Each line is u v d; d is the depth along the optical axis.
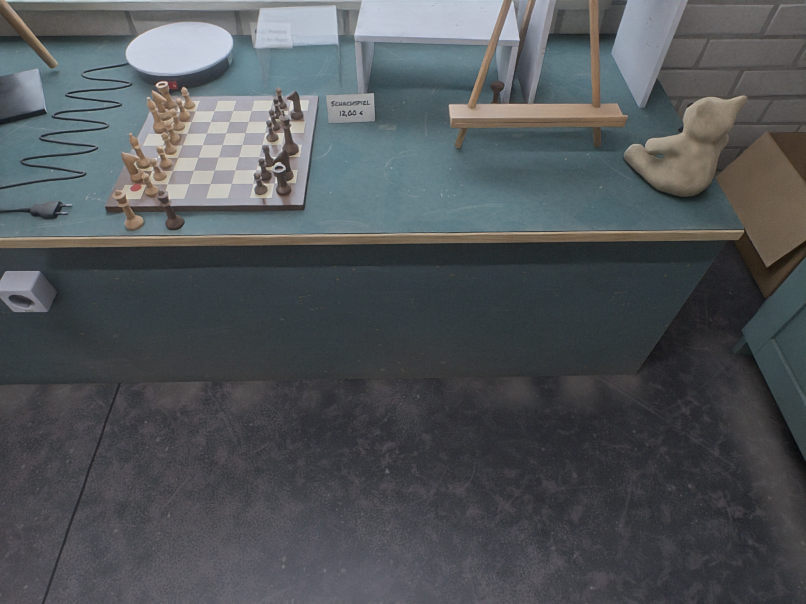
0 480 1.107
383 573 1.004
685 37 1.293
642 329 1.118
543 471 1.126
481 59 1.190
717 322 1.367
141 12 1.217
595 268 0.959
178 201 0.878
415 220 0.872
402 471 1.124
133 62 1.090
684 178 0.860
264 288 0.984
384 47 1.220
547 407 1.217
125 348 1.132
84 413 1.200
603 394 1.238
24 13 1.214
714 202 0.904
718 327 1.357
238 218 0.872
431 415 1.203
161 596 0.978
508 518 1.067
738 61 1.342
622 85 1.128
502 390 1.243
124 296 0.994
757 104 1.440
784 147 1.437
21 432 1.172
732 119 0.800
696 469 1.131
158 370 1.206
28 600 0.973
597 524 1.061
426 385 1.250
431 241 0.867
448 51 1.211
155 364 1.186
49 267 0.926
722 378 1.266
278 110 1.016
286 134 0.929
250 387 1.243
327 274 0.957
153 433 1.172
